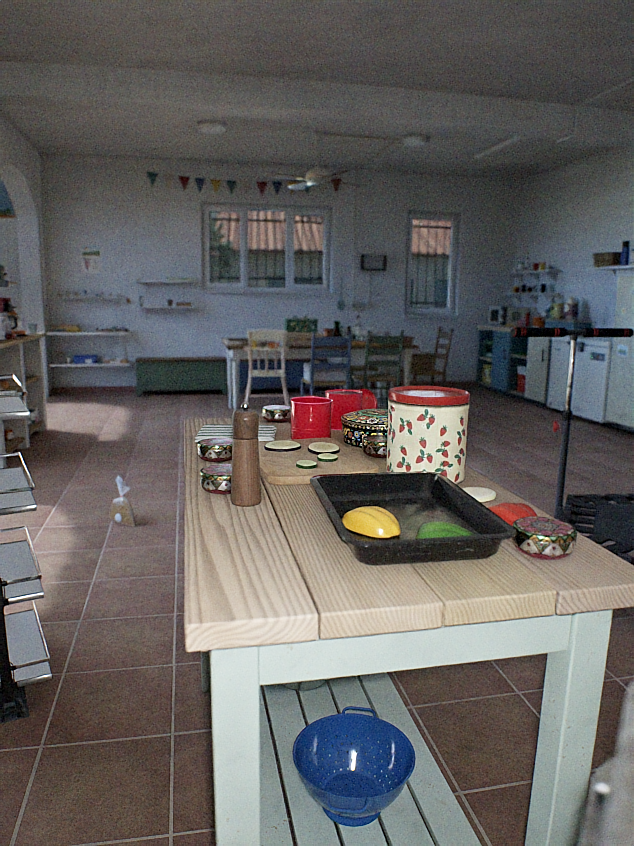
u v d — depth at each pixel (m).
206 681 1.956
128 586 2.685
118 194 7.812
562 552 0.869
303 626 0.723
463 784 1.585
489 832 1.433
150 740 1.736
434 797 1.248
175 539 3.225
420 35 4.024
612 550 2.449
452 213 8.760
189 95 4.770
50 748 1.690
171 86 4.733
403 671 2.089
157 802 1.514
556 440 5.661
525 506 1.036
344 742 1.316
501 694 1.965
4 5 3.589
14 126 6.232
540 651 0.867
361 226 8.479
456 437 1.231
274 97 4.892
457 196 8.657
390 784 1.234
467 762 1.664
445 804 1.229
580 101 5.262
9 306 4.793
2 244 7.657
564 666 0.886
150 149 7.271
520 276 8.808
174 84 4.734
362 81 4.925
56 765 1.627
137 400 7.598
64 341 8.018
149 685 1.991
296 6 3.641
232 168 8.018
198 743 1.728
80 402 7.409
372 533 0.954
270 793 1.255
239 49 4.301
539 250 8.384
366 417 1.555
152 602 2.547
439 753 1.701
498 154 7.293
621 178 6.722
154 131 6.476
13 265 7.728
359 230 8.484
